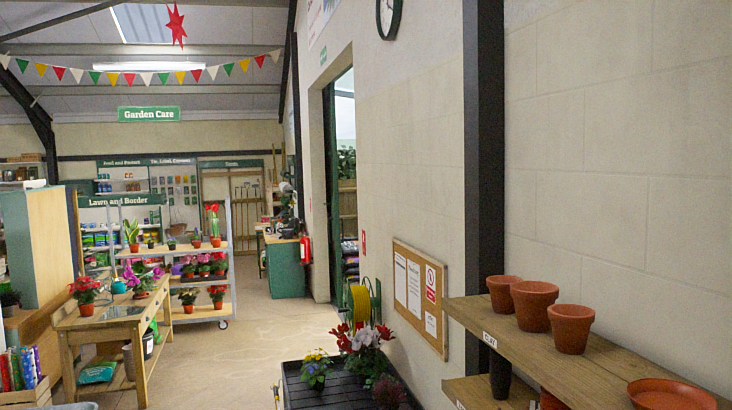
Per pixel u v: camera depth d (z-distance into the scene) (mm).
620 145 1179
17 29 7259
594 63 1249
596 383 1020
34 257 4171
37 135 9772
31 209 4167
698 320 991
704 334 978
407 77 2669
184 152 10439
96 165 10090
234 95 9995
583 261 1338
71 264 5046
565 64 1363
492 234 1737
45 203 4472
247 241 10977
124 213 7843
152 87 9267
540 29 1466
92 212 7729
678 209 1026
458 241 2141
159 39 8076
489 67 1667
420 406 2541
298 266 7369
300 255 7359
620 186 1187
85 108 9770
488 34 1654
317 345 5484
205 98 9972
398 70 2814
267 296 7487
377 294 3549
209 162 10552
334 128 6394
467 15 1710
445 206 2260
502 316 1461
